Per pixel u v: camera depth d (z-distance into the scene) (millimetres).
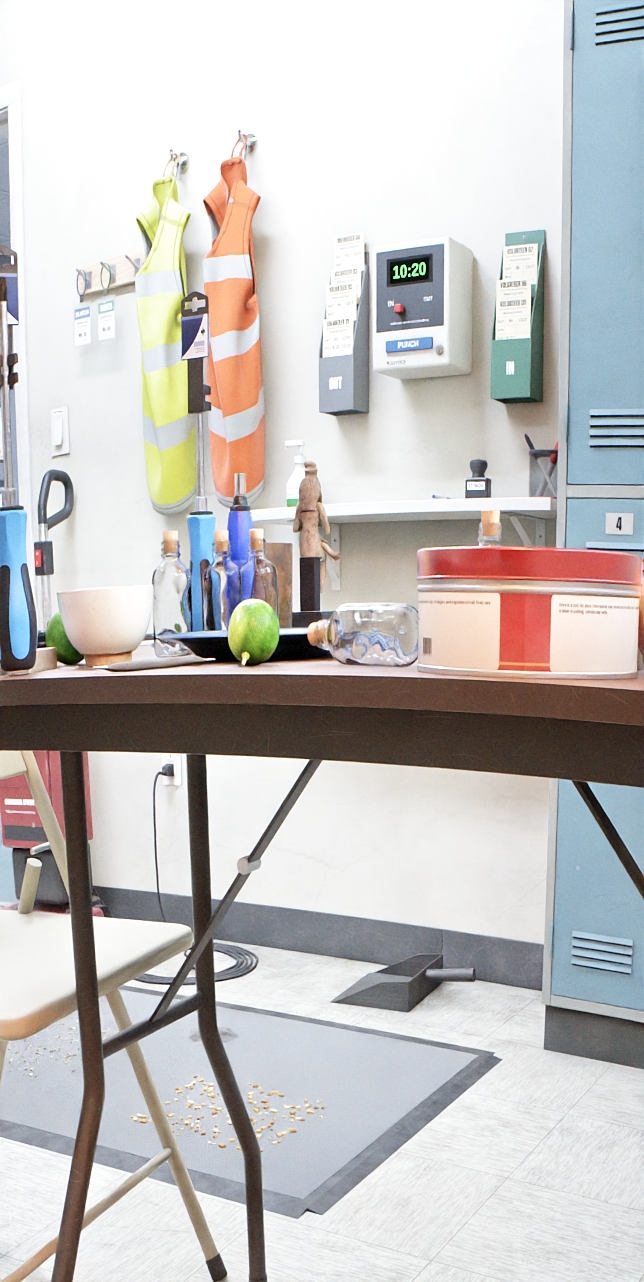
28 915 1623
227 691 817
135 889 3477
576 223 1951
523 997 2908
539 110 2225
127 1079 2434
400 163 2405
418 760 841
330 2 2327
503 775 2818
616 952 2414
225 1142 2158
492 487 2588
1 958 1435
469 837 2915
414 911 3057
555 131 2228
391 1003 2813
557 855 2407
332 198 2507
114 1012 1656
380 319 2436
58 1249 1305
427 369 2458
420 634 808
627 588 762
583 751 780
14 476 7023
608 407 2051
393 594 2794
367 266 2521
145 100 2617
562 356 2055
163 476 2821
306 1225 1899
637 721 688
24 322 3000
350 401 2591
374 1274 1767
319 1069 2469
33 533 3231
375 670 827
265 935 3300
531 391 2400
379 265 2391
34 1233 1881
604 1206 1952
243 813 3210
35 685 897
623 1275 1762
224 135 2563
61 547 3207
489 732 808
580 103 1863
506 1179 2039
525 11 2155
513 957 2959
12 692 911
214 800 3242
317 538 1339
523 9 2155
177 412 2755
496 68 2229
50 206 2847
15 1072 2483
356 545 2795
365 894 3110
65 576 3234
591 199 1922
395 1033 2677
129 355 2900
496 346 2391
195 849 1393
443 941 3039
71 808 1187
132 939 1491
